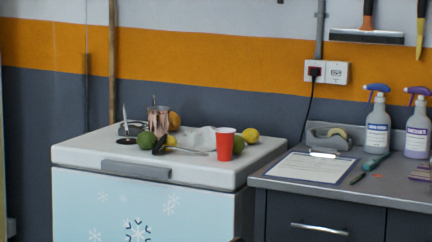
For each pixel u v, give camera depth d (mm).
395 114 2681
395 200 2156
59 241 2666
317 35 2711
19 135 3358
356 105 2730
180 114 3021
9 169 3416
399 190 2228
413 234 2175
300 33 2761
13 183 3422
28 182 3388
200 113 2985
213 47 2908
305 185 2256
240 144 2504
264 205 2343
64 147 2583
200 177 2392
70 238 2645
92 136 2732
